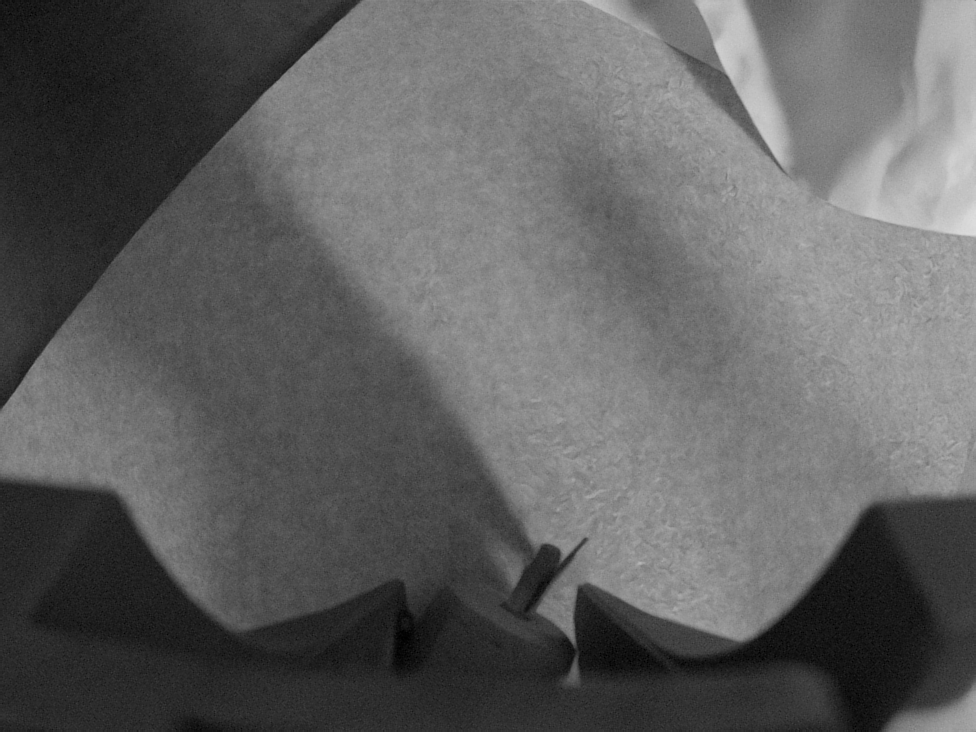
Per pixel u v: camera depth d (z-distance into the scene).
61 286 0.170
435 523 0.155
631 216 0.173
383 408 0.161
